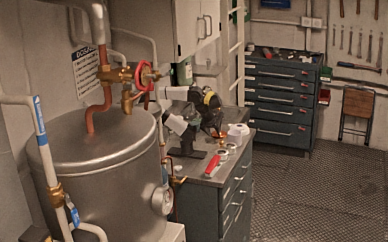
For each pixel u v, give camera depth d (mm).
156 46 1604
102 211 1169
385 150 3965
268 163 3771
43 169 1096
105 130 1145
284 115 3600
